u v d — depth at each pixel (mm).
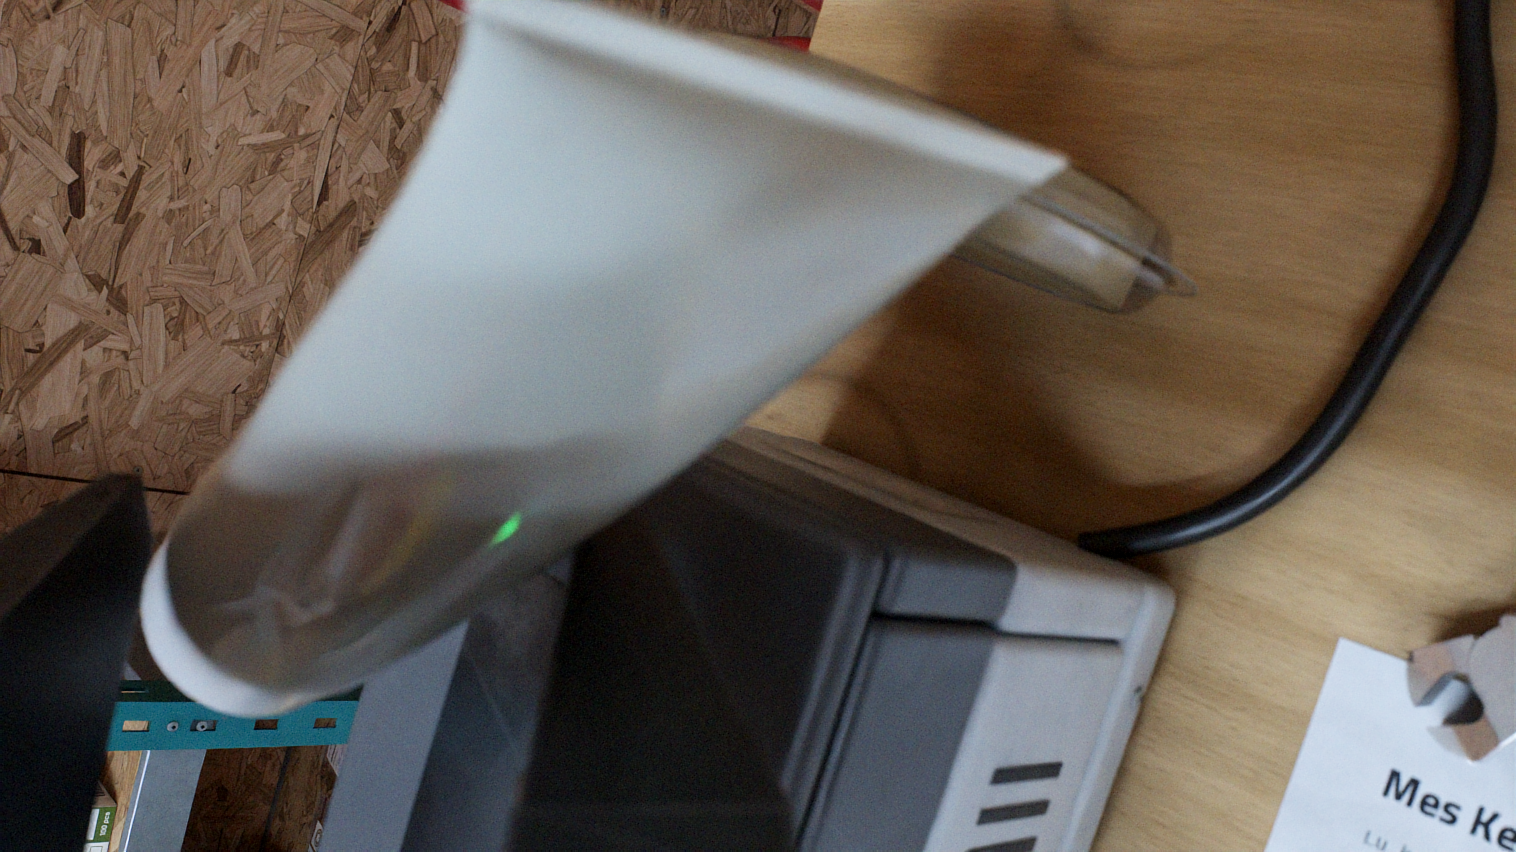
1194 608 263
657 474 129
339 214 1168
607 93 87
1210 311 270
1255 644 253
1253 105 270
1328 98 259
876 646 183
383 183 1190
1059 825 248
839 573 176
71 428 1050
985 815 222
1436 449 236
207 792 1243
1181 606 265
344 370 117
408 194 99
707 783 114
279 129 1105
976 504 303
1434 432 236
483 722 224
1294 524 252
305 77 1108
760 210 99
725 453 225
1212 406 267
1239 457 261
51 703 147
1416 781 229
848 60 353
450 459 121
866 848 197
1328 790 239
